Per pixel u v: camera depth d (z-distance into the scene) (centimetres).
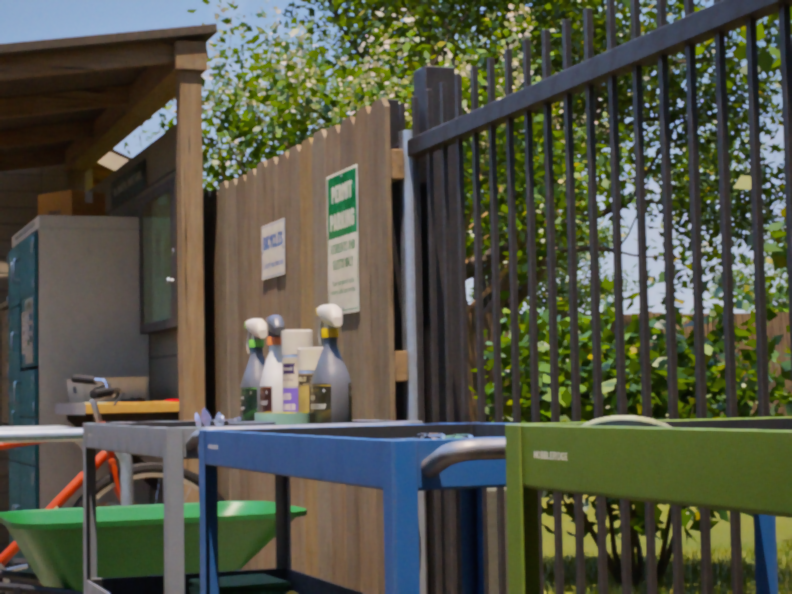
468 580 259.8
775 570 180.4
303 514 463.3
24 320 750.1
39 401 714.2
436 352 458.2
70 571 440.9
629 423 128.3
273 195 581.4
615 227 354.7
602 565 360.5
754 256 302.7
